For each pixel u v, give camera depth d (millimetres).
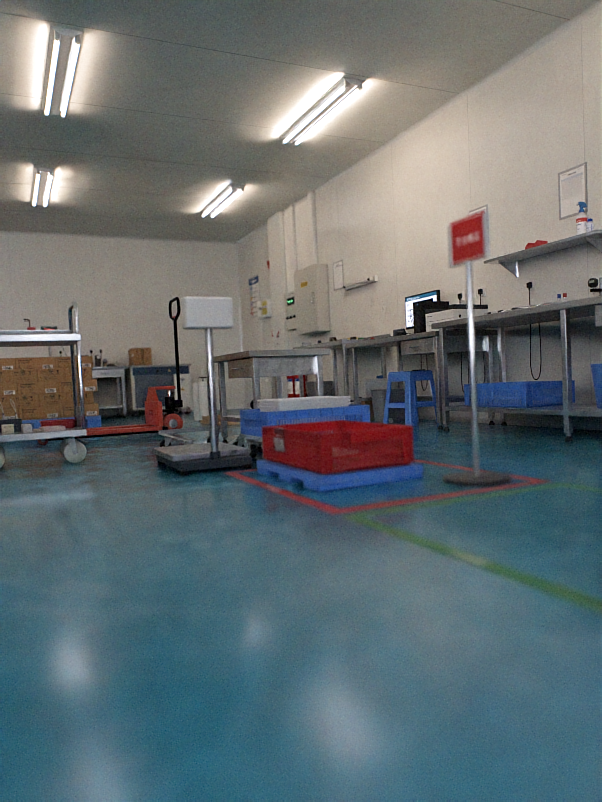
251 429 3540
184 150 6308
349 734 774
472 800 644
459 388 5589
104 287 9691
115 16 3979
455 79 5056
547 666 925
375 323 6784
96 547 1747
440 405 4876
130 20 4030
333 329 7655
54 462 3880
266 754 740
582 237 4079
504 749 728
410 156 6036
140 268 9909
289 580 1379
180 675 952
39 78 4721
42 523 2099
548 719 786
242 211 8662
